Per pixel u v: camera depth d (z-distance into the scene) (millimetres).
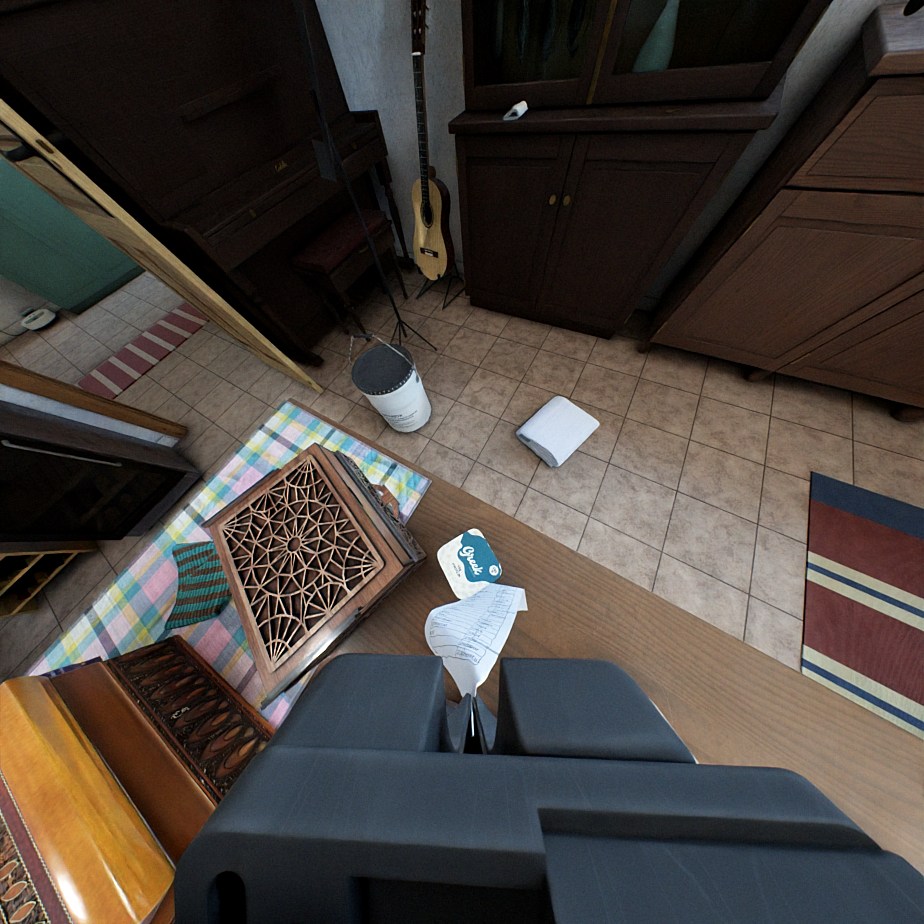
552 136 819
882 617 760
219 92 886
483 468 1158
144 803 160
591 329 1383
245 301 1258
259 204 1001
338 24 1080
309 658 177
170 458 1300
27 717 170
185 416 1599
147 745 186
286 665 180
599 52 681
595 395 1244
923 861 161
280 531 225
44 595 1192
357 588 193
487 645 124
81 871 131
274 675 178
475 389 1365
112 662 228
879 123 538
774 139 809
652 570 898
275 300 1394
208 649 273
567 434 1066
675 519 958
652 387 1219
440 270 1524
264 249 1249
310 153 1156
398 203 1644
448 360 1487
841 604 785
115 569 1198
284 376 1631
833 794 177
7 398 974
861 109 537
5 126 518
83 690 200
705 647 219
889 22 538
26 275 2142
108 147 776
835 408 1054
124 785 164
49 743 163
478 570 226
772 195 697
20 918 124
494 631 141
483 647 122
